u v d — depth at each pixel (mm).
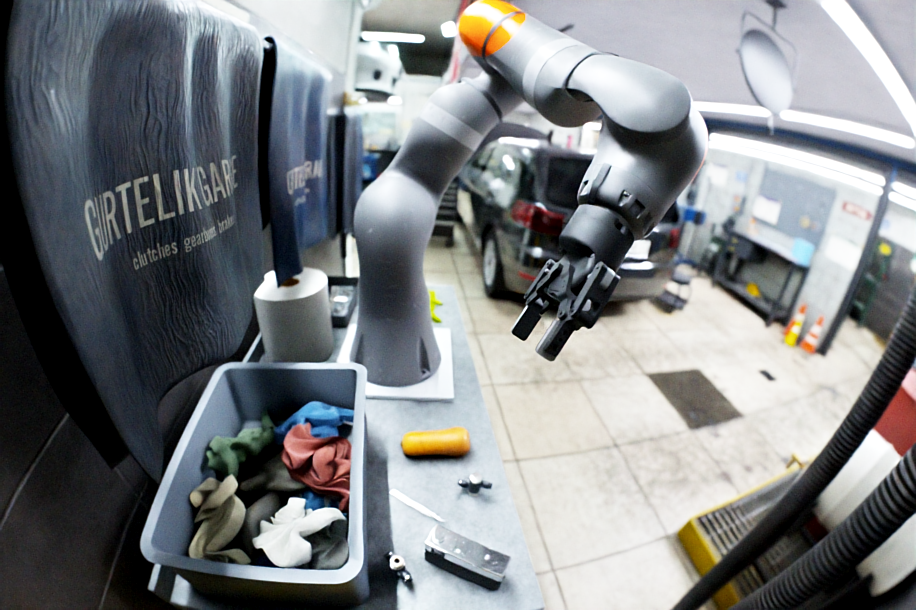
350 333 947
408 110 7696
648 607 1018
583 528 1366
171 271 289
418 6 5863
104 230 185
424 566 448
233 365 560
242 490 435
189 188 281
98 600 166
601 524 1386
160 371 291
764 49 1088
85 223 144
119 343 190
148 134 213
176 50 203
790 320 3563
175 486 335
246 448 484
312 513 368
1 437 108
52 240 111
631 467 1696
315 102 779
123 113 177
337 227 1598
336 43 1410
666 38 2018
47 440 176
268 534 334
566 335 331
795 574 344
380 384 776
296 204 744
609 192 338
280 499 468
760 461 1716
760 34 1061
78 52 92
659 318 3360
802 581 323
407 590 409
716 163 4691
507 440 1809
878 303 3992
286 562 305
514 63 461
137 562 272
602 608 1030
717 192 4752
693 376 2512
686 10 1450
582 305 310
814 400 2298
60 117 95
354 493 398
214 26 256
